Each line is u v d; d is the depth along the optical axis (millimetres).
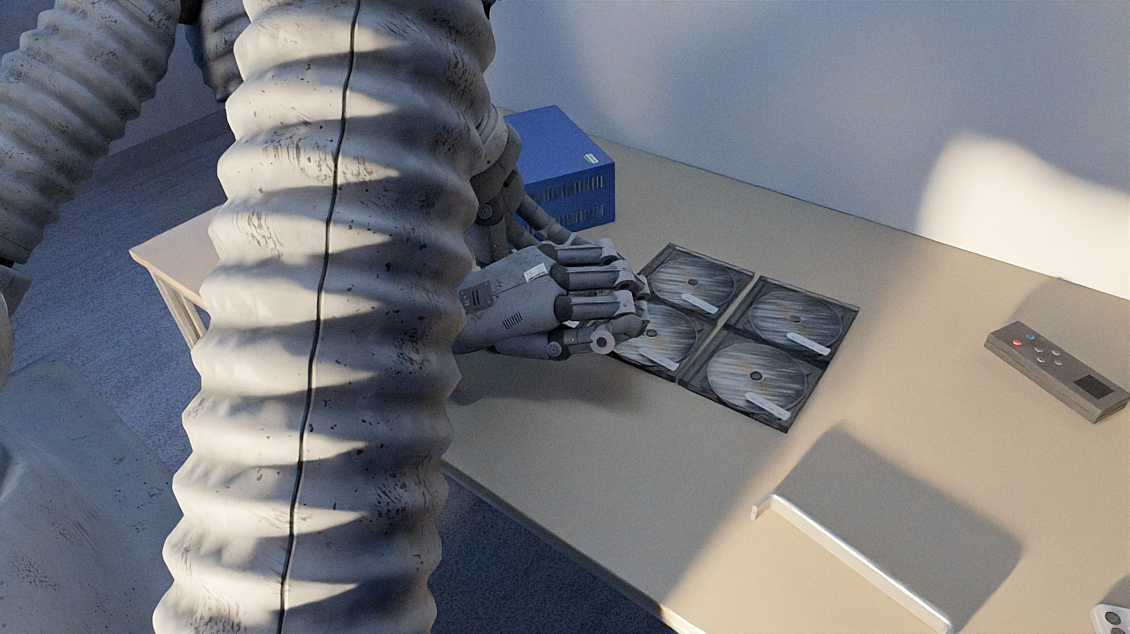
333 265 248
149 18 634
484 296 817
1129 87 845
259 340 244
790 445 806
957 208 1046
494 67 1479
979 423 818
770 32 1078
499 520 1582
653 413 851
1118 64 840
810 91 1089
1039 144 935
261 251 251
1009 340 886
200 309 2206
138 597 391
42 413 513
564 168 1094
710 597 673
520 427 843
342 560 242
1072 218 959
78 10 611
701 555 707
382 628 251
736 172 1250
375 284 251
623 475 784
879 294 1001
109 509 436
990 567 684
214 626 235
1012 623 642
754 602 667
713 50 1152
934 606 632
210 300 259
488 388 894
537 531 754
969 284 1010
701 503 752
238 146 258
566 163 1106
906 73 990
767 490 761
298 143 248
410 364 258
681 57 1195
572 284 806
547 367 918
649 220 1171
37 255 2476
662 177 1275
